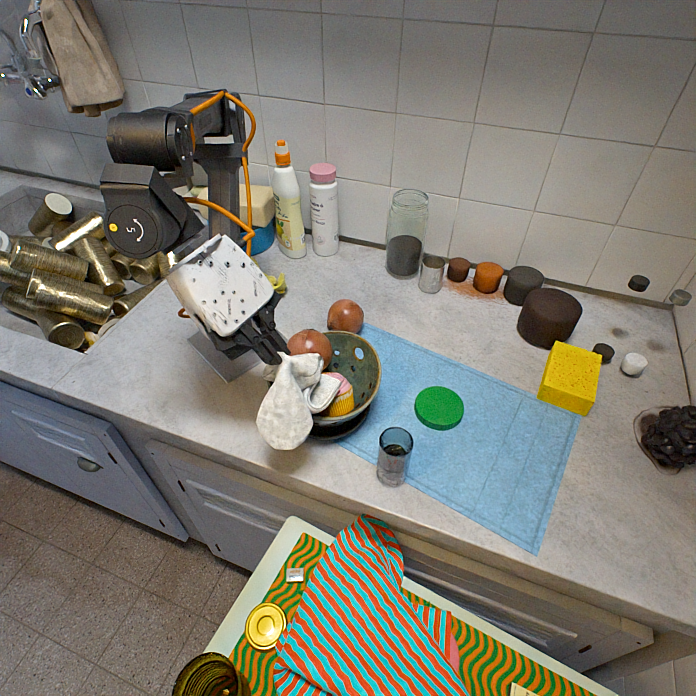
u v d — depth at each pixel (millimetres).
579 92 729
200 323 532
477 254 1002
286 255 1063
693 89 675
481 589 747
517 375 801
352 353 745
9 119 1245
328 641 602
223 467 843
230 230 738
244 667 633
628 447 698
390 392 772
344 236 1110
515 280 900
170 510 1218
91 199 1263
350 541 739
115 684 1219
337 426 716
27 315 1061
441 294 963
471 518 617
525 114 779
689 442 621
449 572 747
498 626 823
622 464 677
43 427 1046
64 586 1391
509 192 881
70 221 1366
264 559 736
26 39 843
